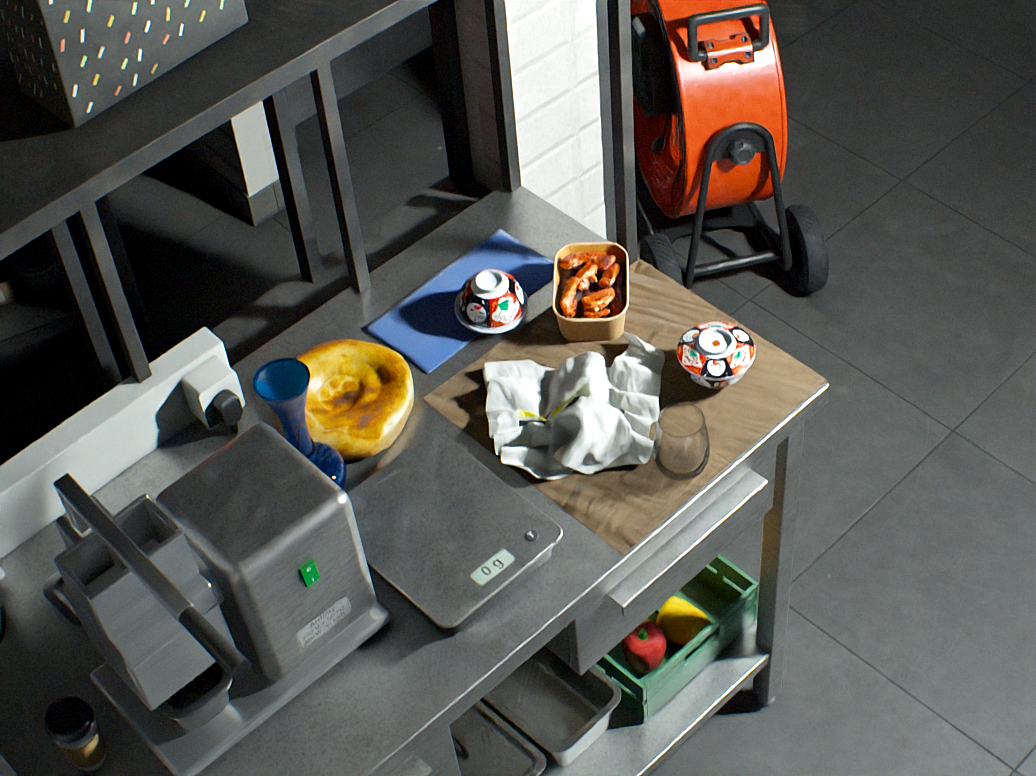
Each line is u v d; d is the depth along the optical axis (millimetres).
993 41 4486
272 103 2337
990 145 4156
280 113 2354
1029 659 3061
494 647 2040
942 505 3331
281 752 1927
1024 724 2959
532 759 2587
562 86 2661
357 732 1950
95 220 1999
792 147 4148
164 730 1912
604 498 2208
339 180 2322
